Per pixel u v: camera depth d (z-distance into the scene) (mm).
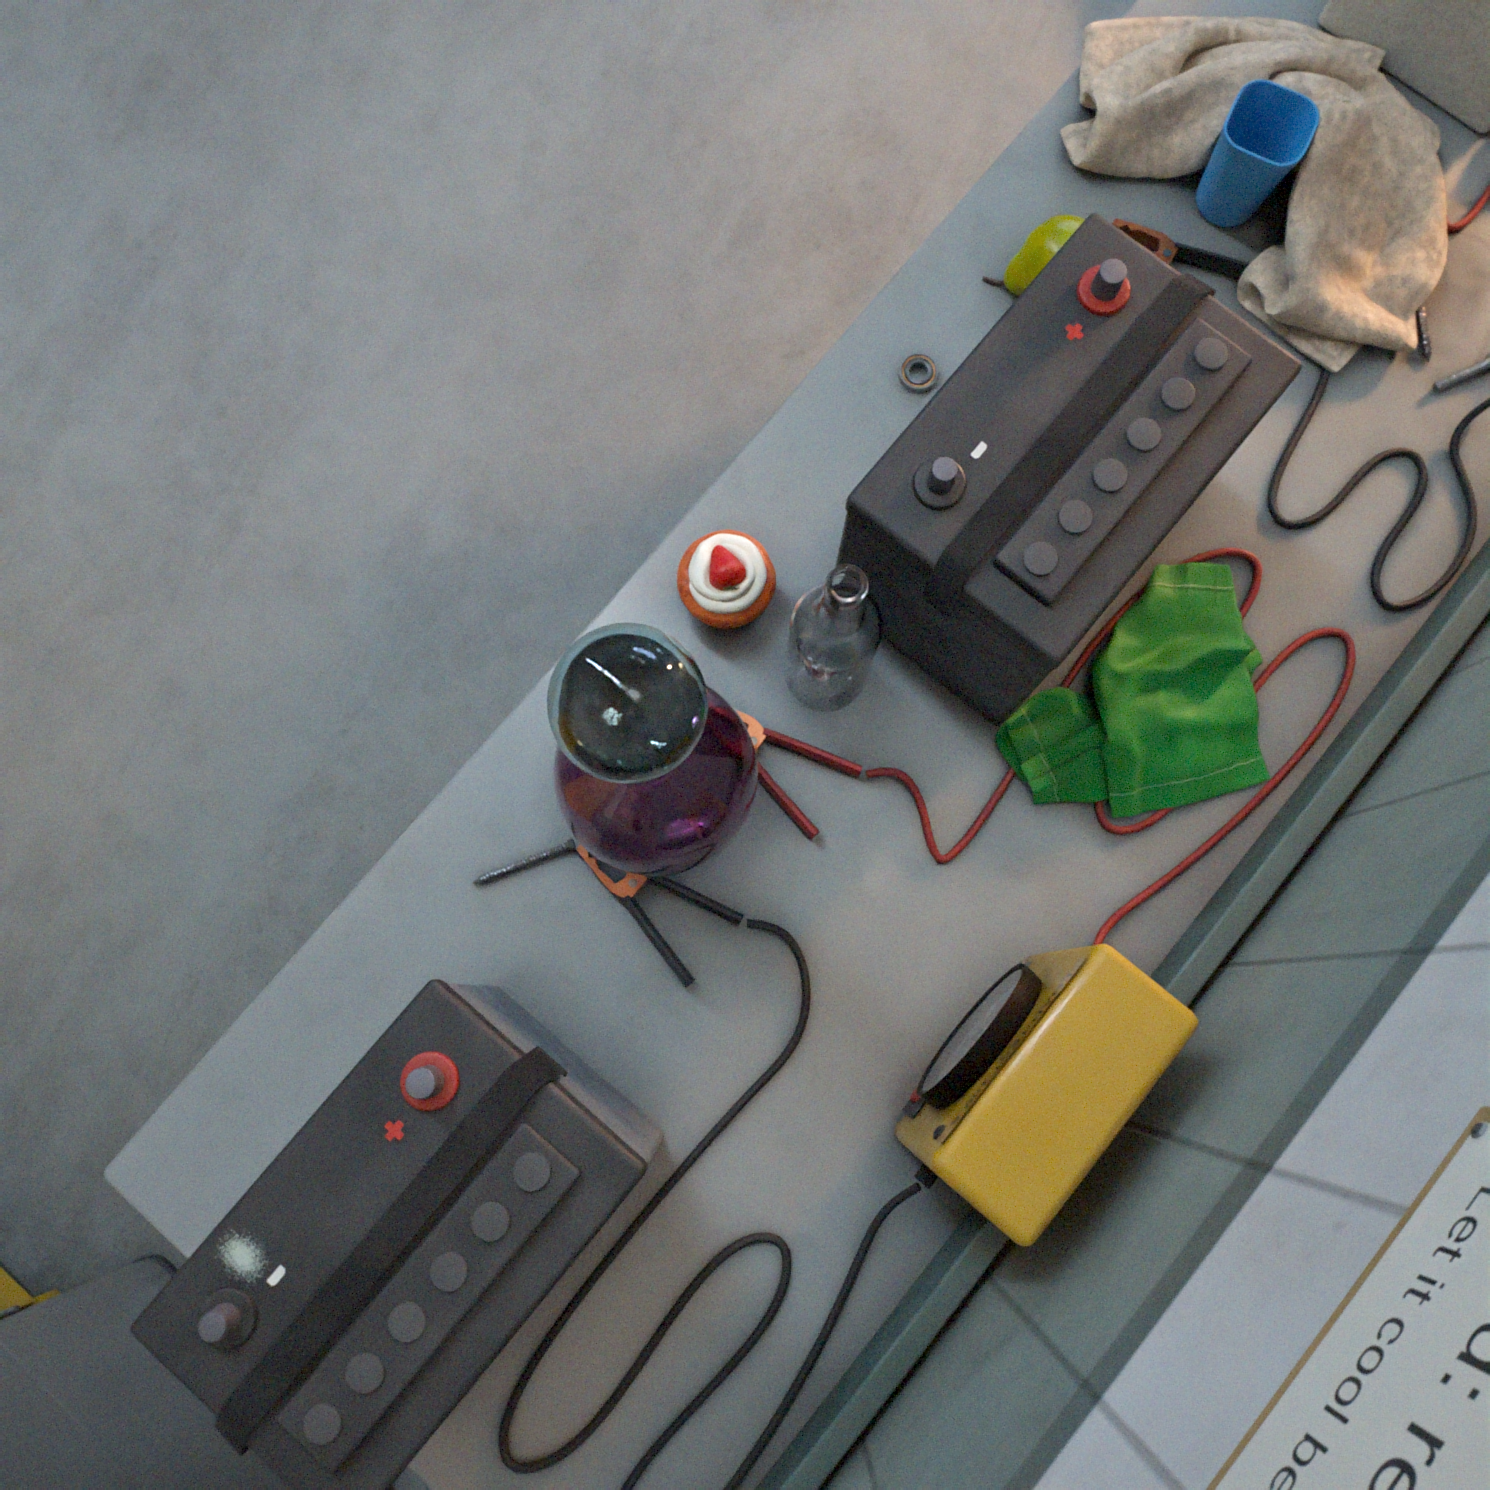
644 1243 929
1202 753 970
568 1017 958
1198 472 817
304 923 1692
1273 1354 499
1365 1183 531
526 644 1754
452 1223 734
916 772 987
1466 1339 396
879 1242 928
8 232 1871
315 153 1887
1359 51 1070
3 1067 1664
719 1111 945
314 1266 740
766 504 1026
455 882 976
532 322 1836
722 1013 957
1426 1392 395
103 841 1714
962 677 945
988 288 1056
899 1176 935
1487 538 1014
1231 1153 671
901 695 997
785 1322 919
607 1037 955
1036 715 985
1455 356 1041
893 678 1000
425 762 1727
